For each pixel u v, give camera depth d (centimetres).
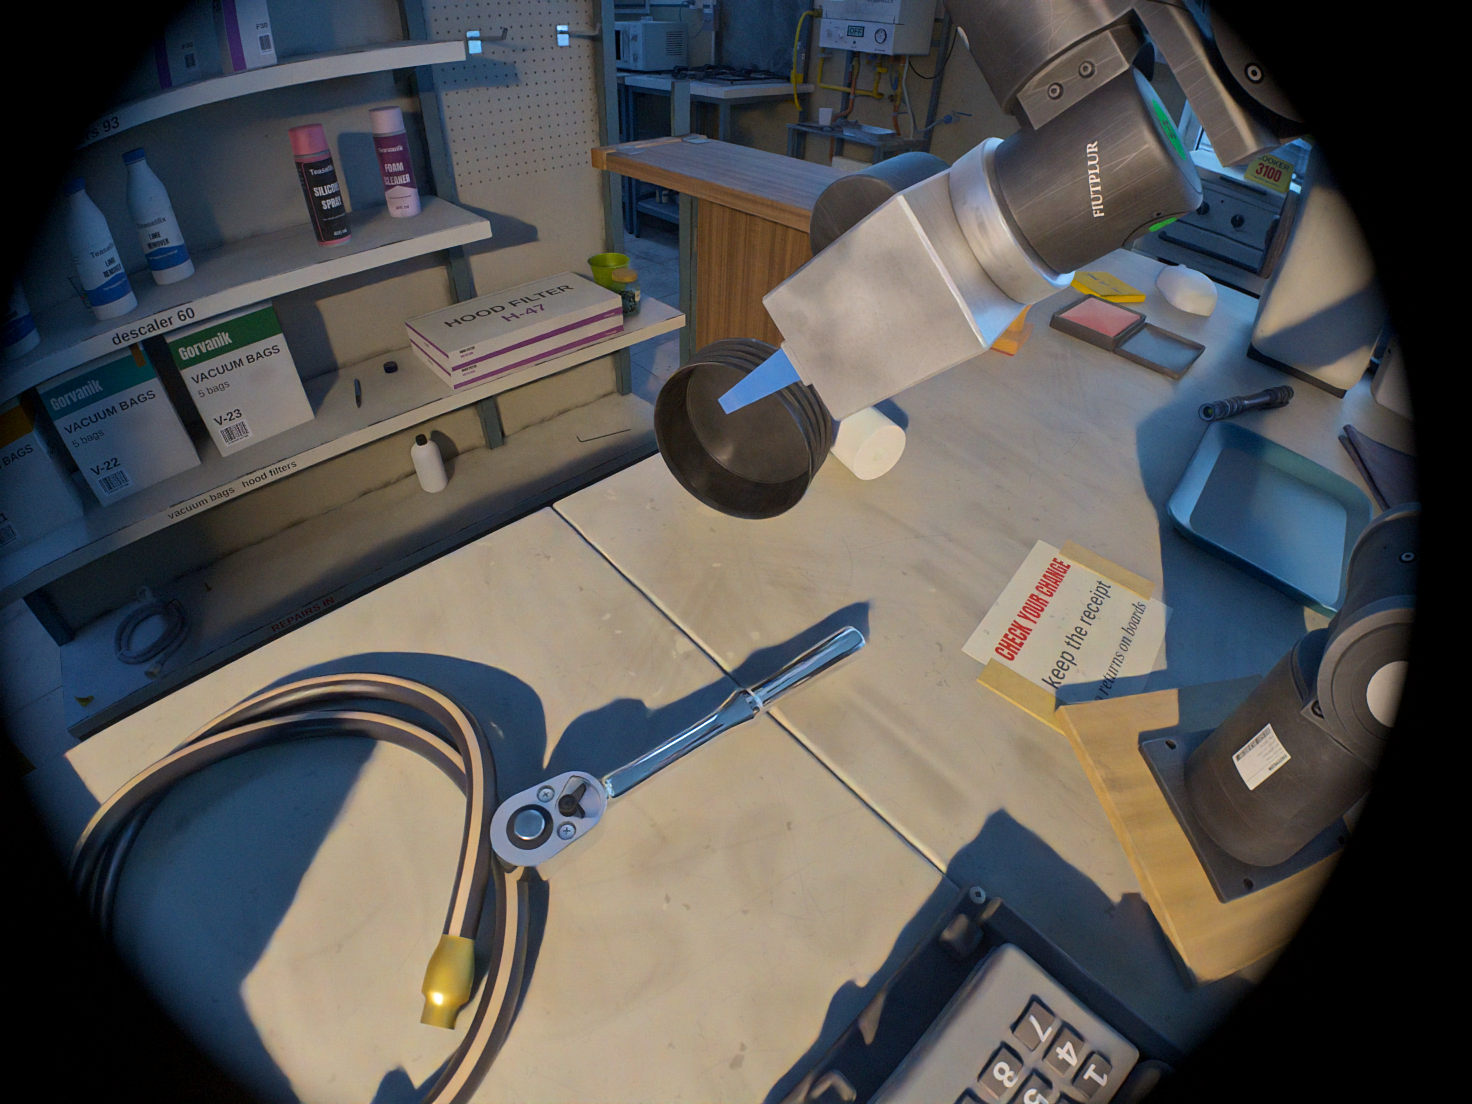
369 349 148.5
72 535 100.5
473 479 172.5
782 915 23.8
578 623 34.6
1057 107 19.3
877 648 33.7
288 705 29.3
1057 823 26.3
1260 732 21.7
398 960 22.0
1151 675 32.3
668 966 22.3
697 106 372.1
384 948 22.2
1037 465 46.6
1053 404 53.6
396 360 148.7
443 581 36.8
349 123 120.3
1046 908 23.6
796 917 23.7
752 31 323.7
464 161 140.5
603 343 157.0
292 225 123.2
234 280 100.0
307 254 108.6
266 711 28.8
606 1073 19.6
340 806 26.4
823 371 26.4
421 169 135.1
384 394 136.6
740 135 366.5
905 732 29.9
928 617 35.3
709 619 35.0
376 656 32.6
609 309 155.8
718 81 303.3
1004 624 34.9
